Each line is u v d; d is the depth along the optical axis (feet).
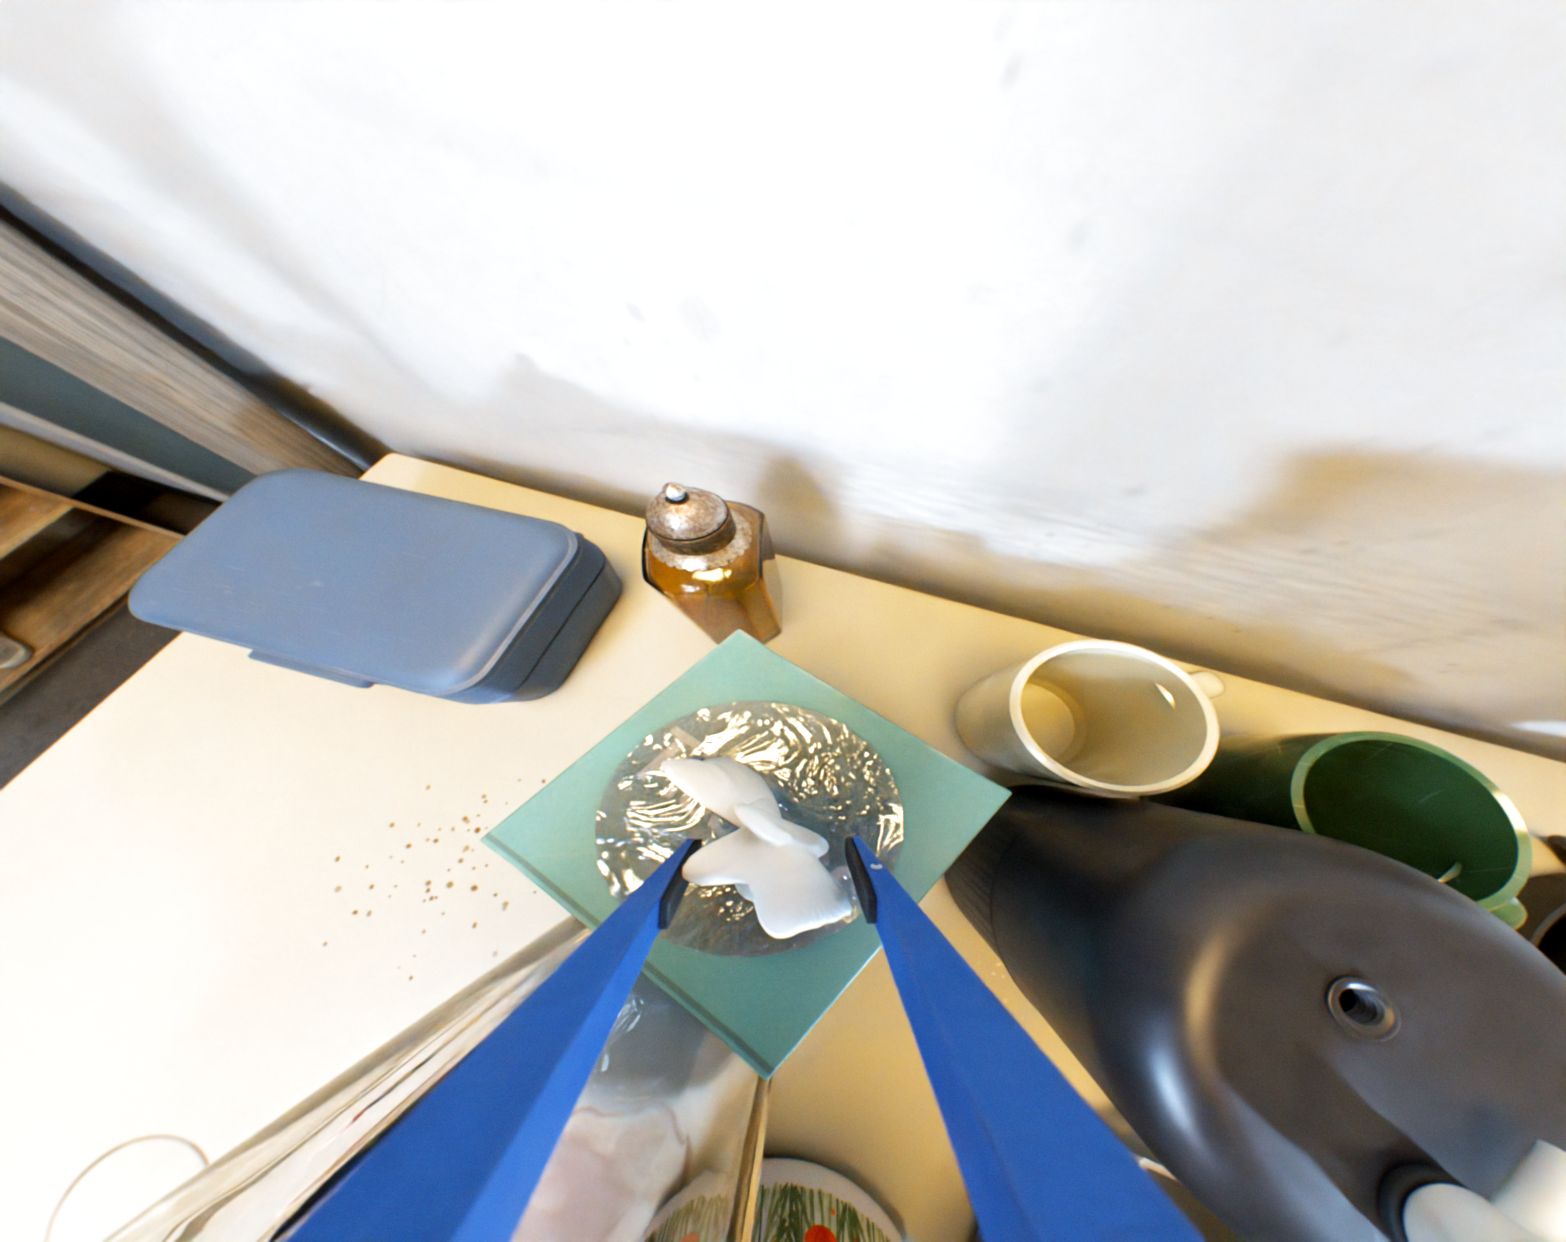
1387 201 0.264
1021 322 0.392
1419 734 0.845
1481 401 0.346
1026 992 0.459
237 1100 0.653
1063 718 0.837
